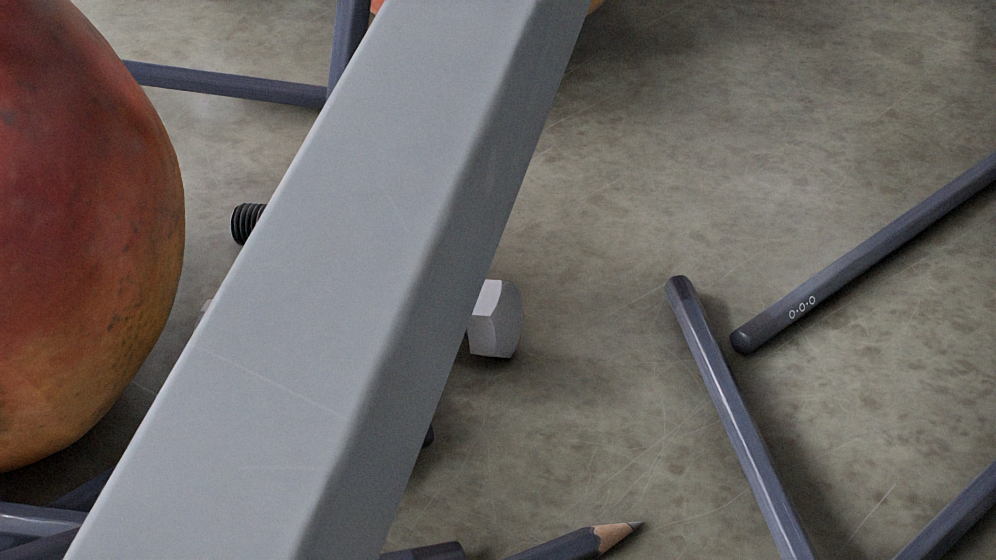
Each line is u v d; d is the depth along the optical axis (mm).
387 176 250
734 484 436
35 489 428
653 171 543
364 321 224
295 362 217
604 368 469
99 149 370
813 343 480
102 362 386
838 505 431
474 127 260
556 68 318
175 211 398
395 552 404
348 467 206
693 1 629
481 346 460
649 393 462
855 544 421
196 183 531
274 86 559
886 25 619
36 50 367
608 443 446
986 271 508
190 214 519
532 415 454
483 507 427
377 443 219
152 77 554
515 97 279
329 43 598
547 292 494
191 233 511
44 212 360
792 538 404
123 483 200
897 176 545
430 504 427
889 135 563
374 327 223
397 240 238
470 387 462
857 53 603
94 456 437
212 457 204
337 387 214
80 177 365
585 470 438
